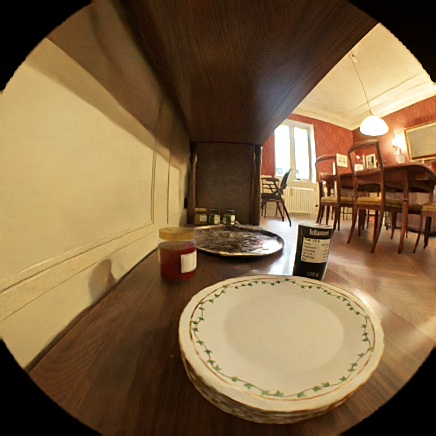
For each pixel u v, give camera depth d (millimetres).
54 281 126
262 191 3867
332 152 3942
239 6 128
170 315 192
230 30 197
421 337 55
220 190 1142
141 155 401
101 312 166
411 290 371
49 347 82
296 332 121
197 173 1128
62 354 74
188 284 286
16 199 81
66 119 133
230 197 1149
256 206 1027
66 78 101
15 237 79
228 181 1138
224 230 826
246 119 657
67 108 128
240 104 532
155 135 480
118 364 95
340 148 3933
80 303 173
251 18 157
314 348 96
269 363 89
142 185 429
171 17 150
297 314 149
